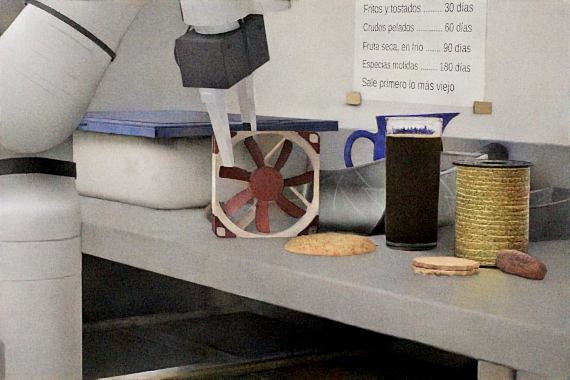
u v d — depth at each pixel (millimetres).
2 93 987
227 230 1485
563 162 1776
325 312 1233
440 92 1993
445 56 1980
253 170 1500
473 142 1913
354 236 1427
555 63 1807
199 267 1409
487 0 1905
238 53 1415
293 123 1830
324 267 1287
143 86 2351
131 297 2374
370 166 1660
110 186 1842
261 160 1495
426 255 1372
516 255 1231
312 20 2245
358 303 1193
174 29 2378
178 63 1451
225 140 1451
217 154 1476
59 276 1032
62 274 1034
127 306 2370
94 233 1600
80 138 1888
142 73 2347
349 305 1203
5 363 1024
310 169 2234
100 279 2333
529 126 1852
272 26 2340
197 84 1421
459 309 1087
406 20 2047
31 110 993
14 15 2195
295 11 2283
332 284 1222
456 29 1958
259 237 1496
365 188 1656
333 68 2205
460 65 1955
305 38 2264
